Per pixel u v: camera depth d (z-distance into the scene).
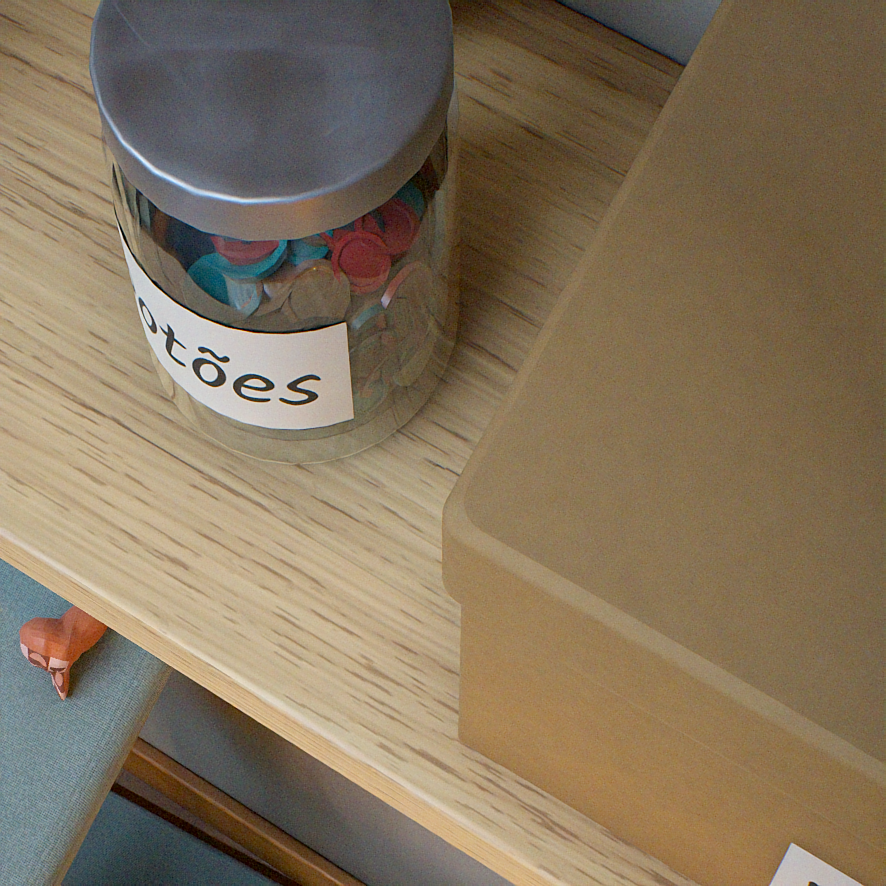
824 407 0.357
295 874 1.512
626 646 0.353
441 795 0.457
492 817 0.454
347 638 0.473
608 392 0.364
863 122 0.376
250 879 1.515
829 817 0.359
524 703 0.417
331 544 0.481
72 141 0.529
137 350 0.505
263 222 0.398
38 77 0.537
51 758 0.951
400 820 1.270
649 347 0.366
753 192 0.374
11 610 0.979
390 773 0.461
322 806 1.357
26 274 0.516
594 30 0.521
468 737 0.455
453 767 0.459
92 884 1.528
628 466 0.358
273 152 0.396
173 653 0.485
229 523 0.486
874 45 0.382
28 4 0.546
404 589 0.475
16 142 0.531
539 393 0.365
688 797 0.404
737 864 0.418
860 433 0.355
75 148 0.528
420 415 0.489
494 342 0.494
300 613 0.476
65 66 0.537
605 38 0.520
